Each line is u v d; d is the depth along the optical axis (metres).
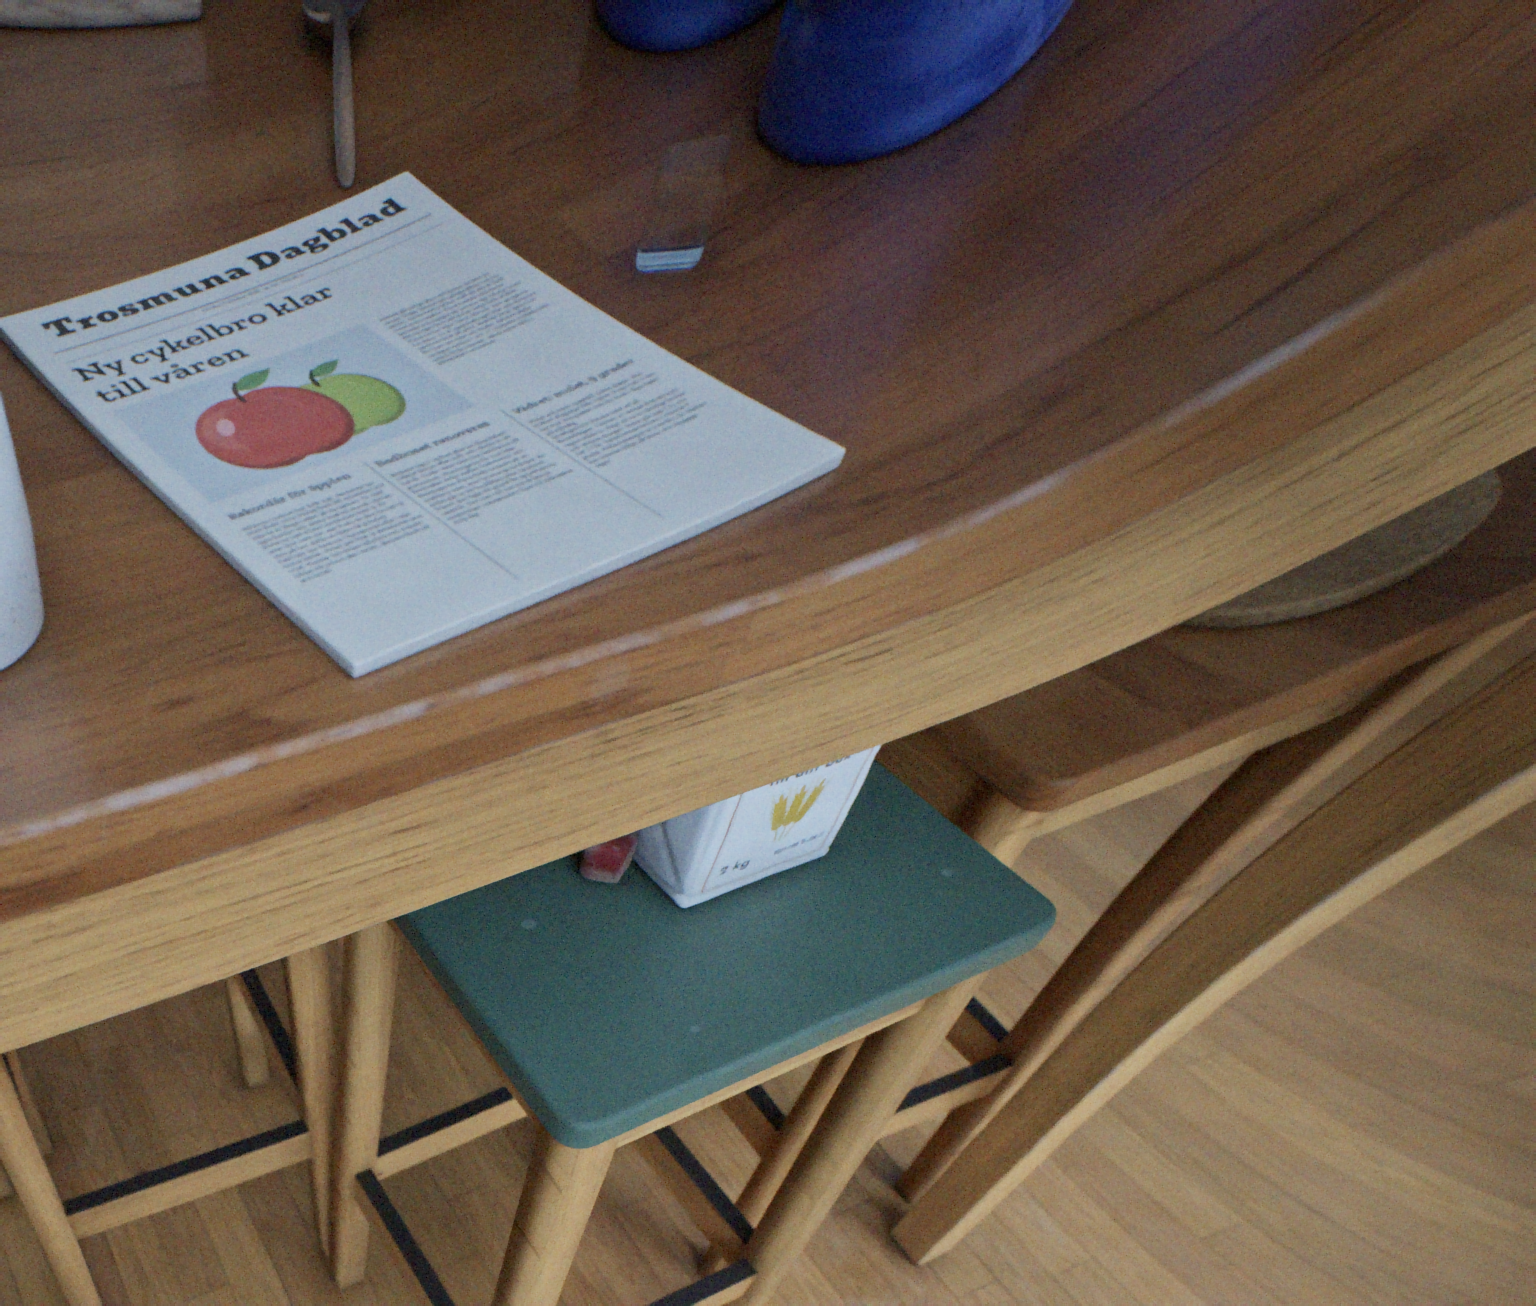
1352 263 0.394
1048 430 0.384
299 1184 1.480
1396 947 1.624
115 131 0.543
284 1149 1.183
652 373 0.419
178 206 0.514
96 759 0.319
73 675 0.342
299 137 0.539
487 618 0.348
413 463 0.394
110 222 0.508
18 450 0.417
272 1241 1.433
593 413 0.407
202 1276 1.408
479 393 0.419
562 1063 0.620
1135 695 0.768
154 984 0.415
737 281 0.456
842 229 0.462
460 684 0.333
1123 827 1.789
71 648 0.349
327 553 0.365
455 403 0.416
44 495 0.400
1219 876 1.720
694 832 0.633
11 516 0.317
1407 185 0.405
